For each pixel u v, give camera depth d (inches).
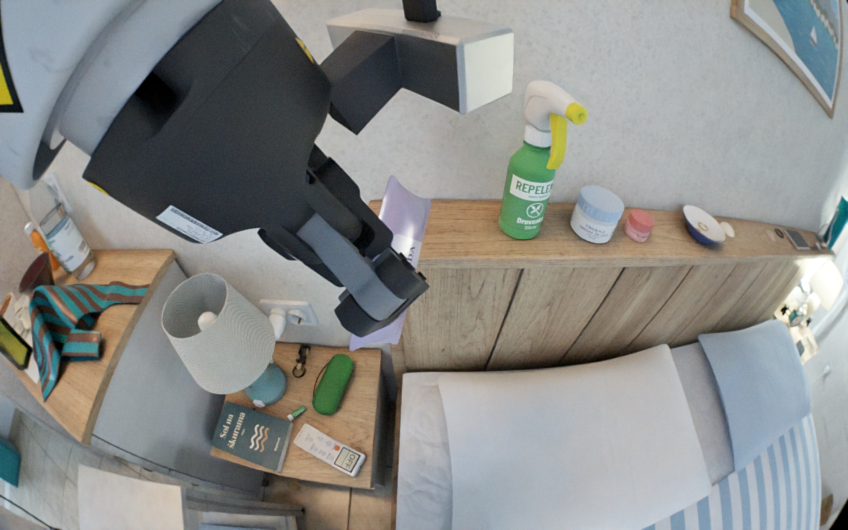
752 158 12.52
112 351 13.37
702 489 11.99
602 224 13.51
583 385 20.58
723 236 13.28
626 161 14.83
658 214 16.28
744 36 7.05
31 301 10.07
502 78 3.37
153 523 9.61
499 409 20.12
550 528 12.99
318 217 3.48
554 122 10.05
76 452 25.64
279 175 2.79
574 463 16.08
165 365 19.01
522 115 13.73
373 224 4.89
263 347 19.89
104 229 19.55
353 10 10.48
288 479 34.13
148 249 20.86
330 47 11.66
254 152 2.47
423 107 13.77
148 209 2.30
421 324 22.60
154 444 15.31
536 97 10.44
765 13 4.74
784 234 14.79
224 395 26.97
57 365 10.50
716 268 17.80
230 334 17.15
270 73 2.29
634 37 9.88
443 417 24.20
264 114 2.38
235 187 2.54
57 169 14.26
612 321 22.57
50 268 15.09
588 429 17.77
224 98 2.01
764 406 13.64
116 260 19.91
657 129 13.08
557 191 16.71
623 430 17.15
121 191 1.98
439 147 15.25
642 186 15.85
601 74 11.64
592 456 16.22
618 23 9.60
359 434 23.40
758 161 12.50
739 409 15.90
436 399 25.48
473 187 16.86
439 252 14.13
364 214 4.70
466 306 20.90
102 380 11.78
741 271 18.05
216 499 15.51
